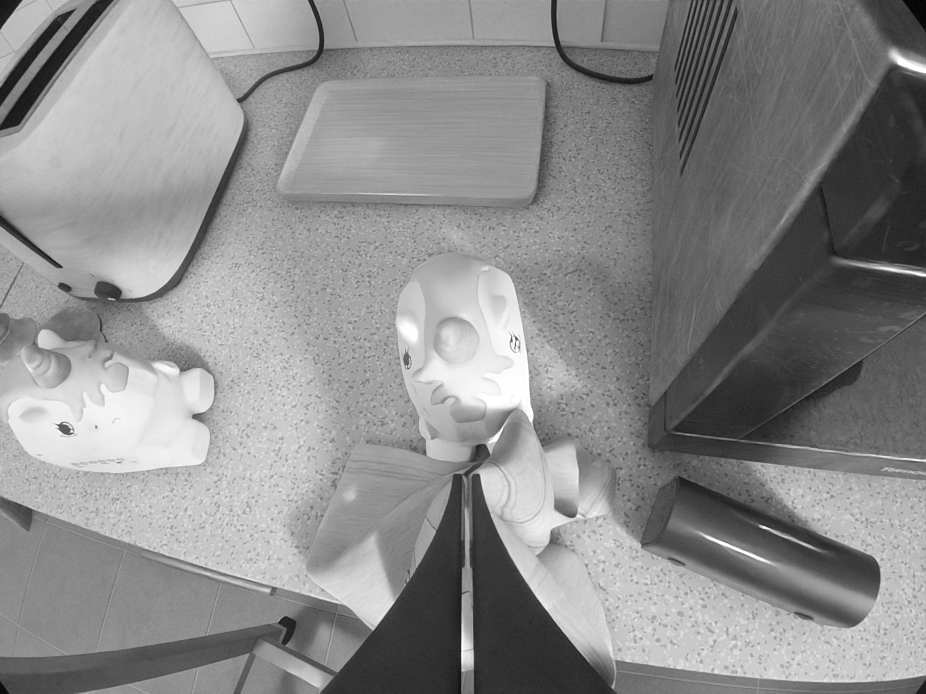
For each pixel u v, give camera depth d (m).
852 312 0.142
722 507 0.273
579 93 0.499
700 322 0.242
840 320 0.147
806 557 0.253
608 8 0.487
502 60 0.536
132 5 0.352
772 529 0.264
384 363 0.400
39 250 0.371
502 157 0.469
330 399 0.392
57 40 0.350
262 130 0.537
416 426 0.375
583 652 0.283
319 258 0.452
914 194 0.096
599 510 0.324
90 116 0.330
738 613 0.296
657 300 0.355
